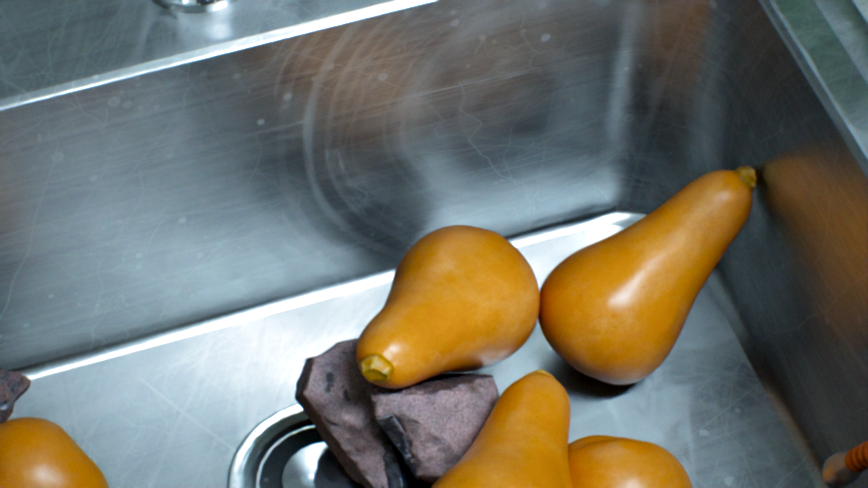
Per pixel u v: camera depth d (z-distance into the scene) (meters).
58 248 0.998
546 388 0.950
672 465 0.946
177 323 1.060
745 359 1.050
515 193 1.075
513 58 1.007
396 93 0.999
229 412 1.033
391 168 1.033
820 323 0.976
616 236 1.013
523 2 0.984
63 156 0.958
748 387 1.040
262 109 0.978
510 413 0.935
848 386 0.962
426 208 1.061
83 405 1.036
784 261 1.000
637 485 0.932
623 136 1.068
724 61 1.009
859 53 0.939
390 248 1.073
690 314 1.067
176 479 1.010
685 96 1.041
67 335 1.041
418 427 0.956
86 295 1.026
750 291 1.046
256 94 0.970
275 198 1.022
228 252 1.037
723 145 1.037
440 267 0.982
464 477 0.895
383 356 0.936
